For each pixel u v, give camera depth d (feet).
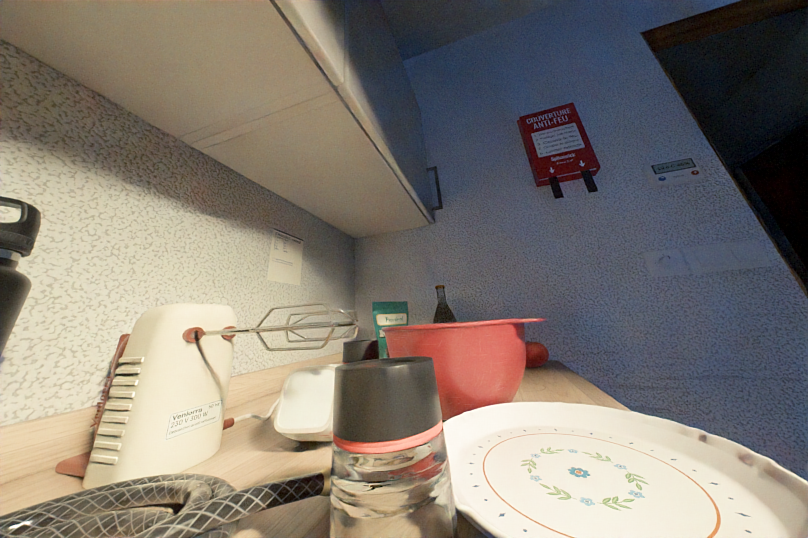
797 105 4.280
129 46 0.996
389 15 3.491
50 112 1.032
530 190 2.782
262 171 1.817
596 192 2.563
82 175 1.084
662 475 0.562
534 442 0.747
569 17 3.344
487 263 2.681
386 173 1.941
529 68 3.290
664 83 2.691
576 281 2.374
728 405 1.832
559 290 2.394
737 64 4.558
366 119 1.432
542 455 0.675
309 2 1.021
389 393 0.398
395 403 0.394
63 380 0.939
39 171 0.978
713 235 2.163
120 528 0.517
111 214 1.148
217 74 1.125
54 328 0.942
